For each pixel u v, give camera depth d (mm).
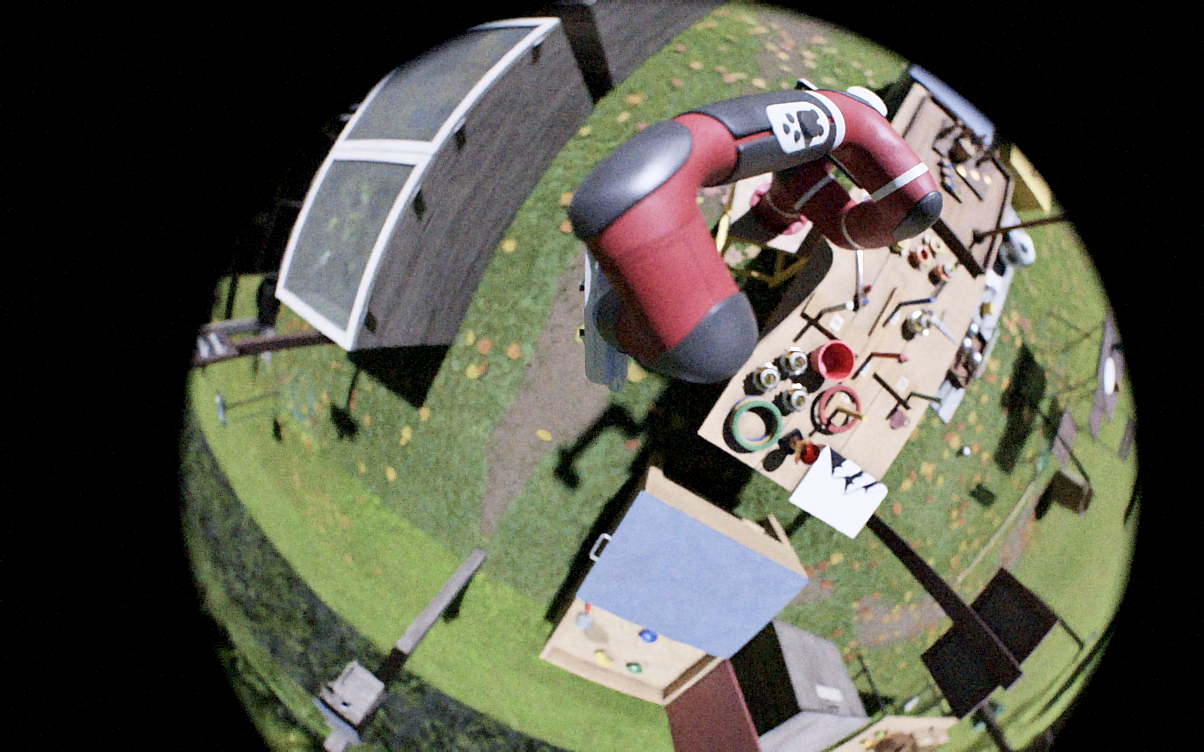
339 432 1745
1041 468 1549
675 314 210
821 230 586
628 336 283
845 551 1882
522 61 463
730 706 1252
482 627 2290
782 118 149
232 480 2088
